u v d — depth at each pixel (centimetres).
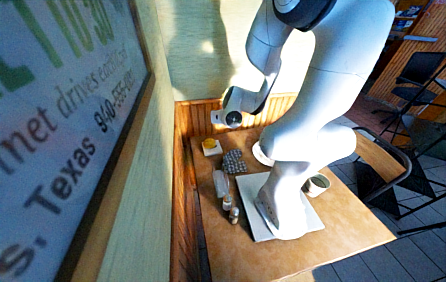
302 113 34.6
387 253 113.4
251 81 89.3
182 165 86.1
